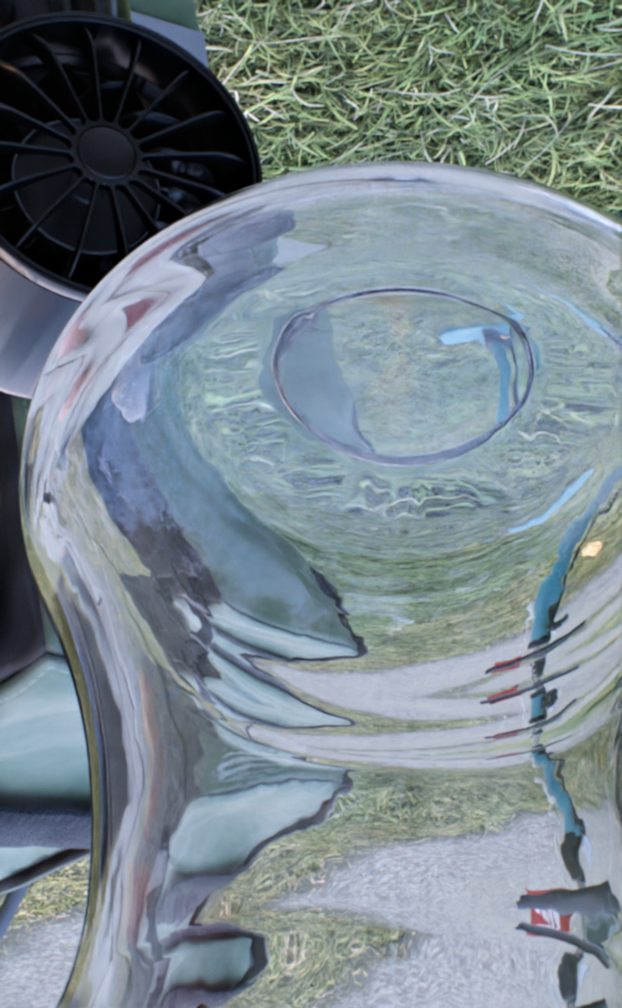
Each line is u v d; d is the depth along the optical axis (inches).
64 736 35.60
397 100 83.43
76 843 38.25
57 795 37.55
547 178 90.20
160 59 16.48
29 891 182.05
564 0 79.70
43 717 34.17
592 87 85.30
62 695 31.98
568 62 82.78
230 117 16.39
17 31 15.96
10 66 15.76
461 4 78.88
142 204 16.32
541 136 87.72
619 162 90.11
